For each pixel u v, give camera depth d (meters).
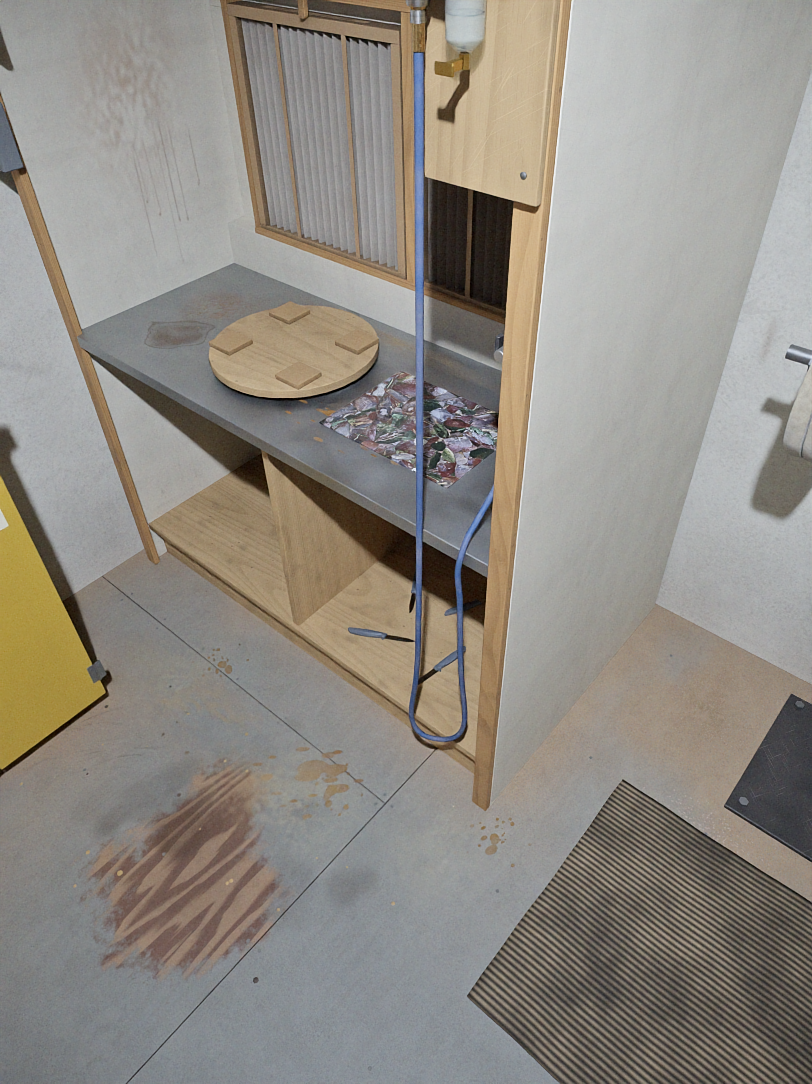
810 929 1.586
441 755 1.902
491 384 1.678
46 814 1.813
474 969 1.553
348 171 1.749
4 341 1.835
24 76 1.566
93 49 1.643
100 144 1.739
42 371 1.940
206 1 1.783
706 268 1.342
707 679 2.050
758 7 1.053
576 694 1.976
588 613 1.729
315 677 2.081
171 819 1.797
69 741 1.954
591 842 1.727
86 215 1.785
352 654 1.958
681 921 1.601
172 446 2.277
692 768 1.863
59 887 1.689
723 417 1.784
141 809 1.816
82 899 1.669
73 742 1.951
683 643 2.138
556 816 1.782
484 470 1.463
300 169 1.836
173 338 1.854
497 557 1.249
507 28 0.765
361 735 1.948
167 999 1.526
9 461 1.978
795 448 1.243
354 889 1.672
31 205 1.662
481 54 0.797
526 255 0.906
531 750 1.873
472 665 1.925
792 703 1.976
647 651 2.121
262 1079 1.427
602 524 1.524
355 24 1.508
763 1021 1.469
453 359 1.757
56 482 2.110
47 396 1.980
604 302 1.087
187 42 1.790
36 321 1.873
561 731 1.944
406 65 1.484
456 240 1.636
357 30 1.512
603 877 1.670
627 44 0.846
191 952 1.587
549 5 0.727
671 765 1.870
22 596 1.650
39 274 1.830
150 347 1.825
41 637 1.736
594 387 1.193
